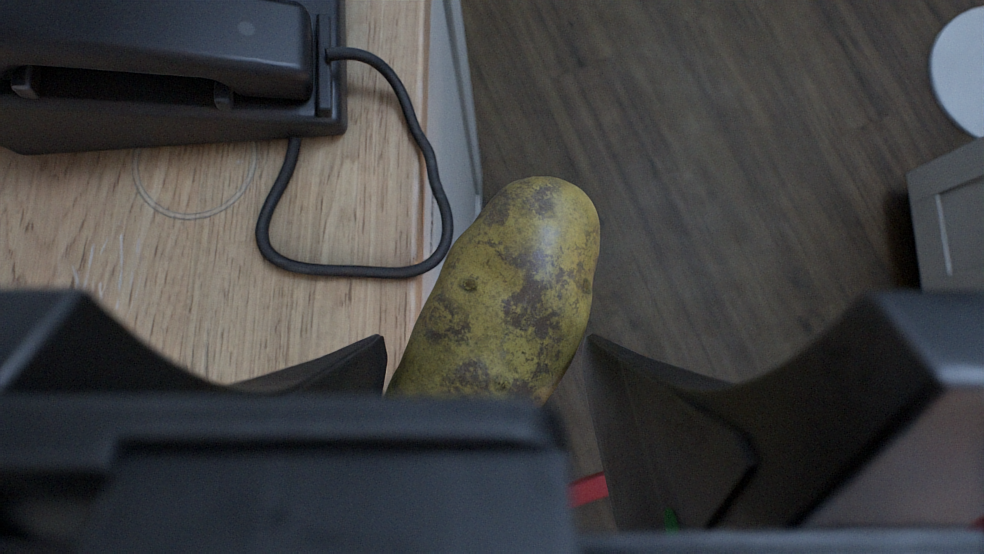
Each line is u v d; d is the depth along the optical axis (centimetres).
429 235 38.2
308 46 28.6
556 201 14.9
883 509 5.6
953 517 5.8
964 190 102.8
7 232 31.9
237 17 27.1
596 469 115.1
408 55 33.8
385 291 31.2
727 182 126.3
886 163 126.9
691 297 121.6
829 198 125.5
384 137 32.8
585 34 133.3
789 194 125.7
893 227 124.2
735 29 133.3
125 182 32.4
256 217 32.0
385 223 31.9
